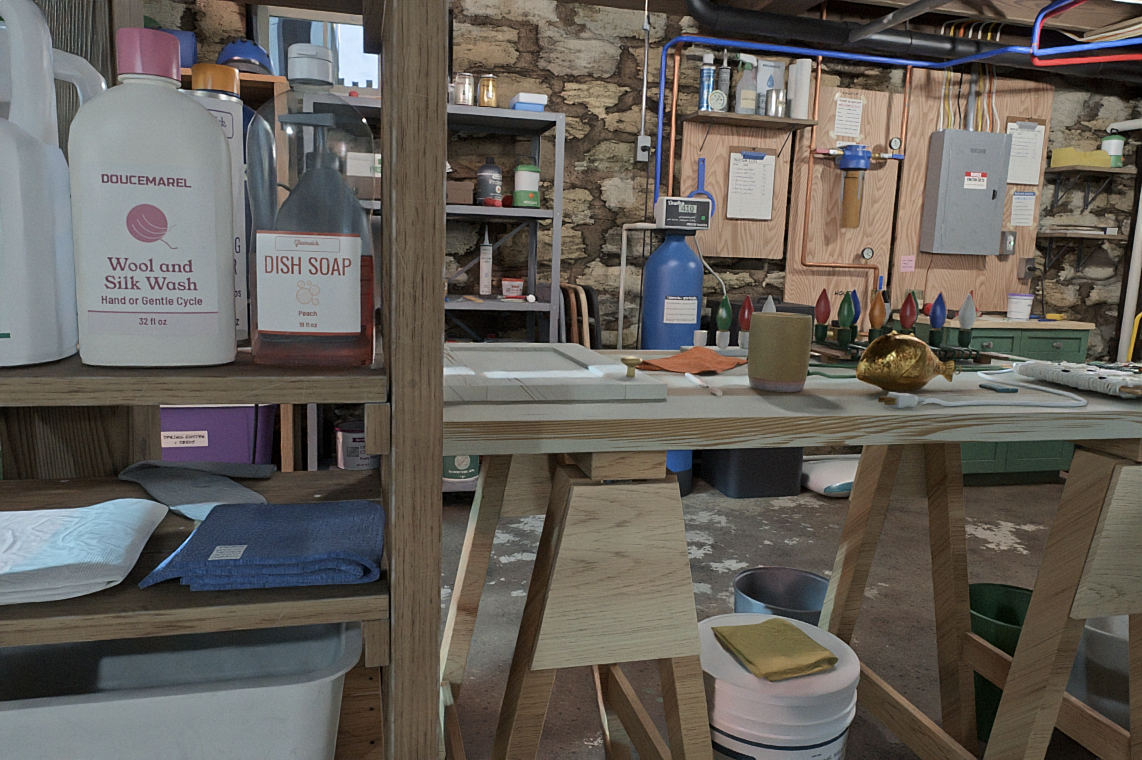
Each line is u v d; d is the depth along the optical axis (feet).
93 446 3.147
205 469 2.971
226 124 2.314
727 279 12.562
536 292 11.843
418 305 1.963
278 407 11.208
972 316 4.864
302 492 2.873
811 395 3.541
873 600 8.248
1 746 2.016
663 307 11.048
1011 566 9.327
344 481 3.023
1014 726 3.872
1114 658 5.763
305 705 2.192
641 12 11.577
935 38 11.552
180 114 1.875
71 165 1.854
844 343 4.699
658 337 11.134
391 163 1.963
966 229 12.791
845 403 3.376
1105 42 10.777
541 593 3.085
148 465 3.009
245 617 1.987
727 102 11.801
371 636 2.080
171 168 1.873
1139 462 3.859
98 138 1.828
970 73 13.079
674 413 3.027
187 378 1.868
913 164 12.779
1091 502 3.710
